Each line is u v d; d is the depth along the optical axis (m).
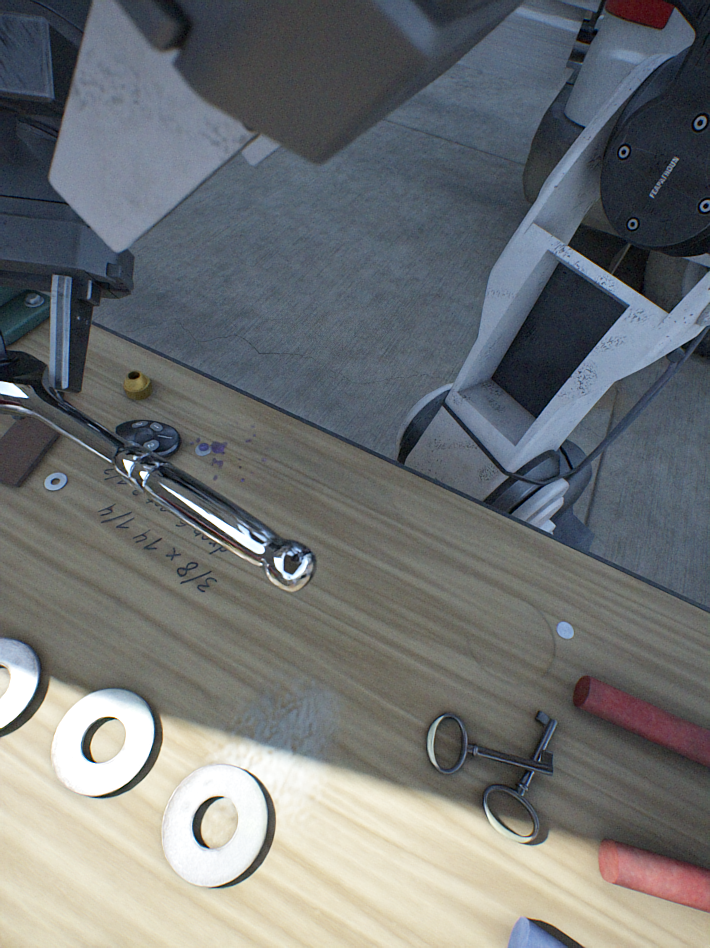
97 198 0.106
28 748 0.283
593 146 0.376
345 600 0.352
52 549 0.351
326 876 0.264
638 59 1.236
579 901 0.267
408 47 0.059
